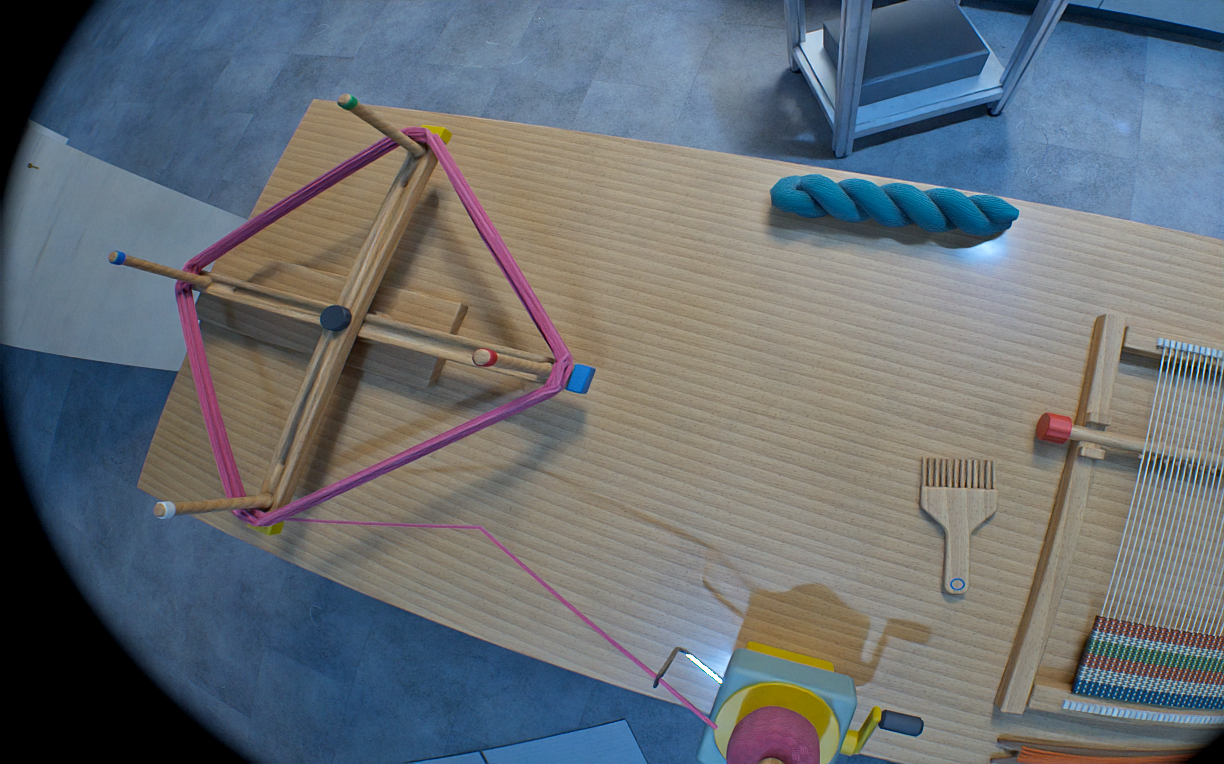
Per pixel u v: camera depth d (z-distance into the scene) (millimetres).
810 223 679
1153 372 586
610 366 667
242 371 733
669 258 691
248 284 691
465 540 637
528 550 626
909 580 568
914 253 653
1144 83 1581
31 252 1149
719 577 593
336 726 1415
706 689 565
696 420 638
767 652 547
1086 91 1598
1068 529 539
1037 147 1575
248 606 1537
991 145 1594
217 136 2011
